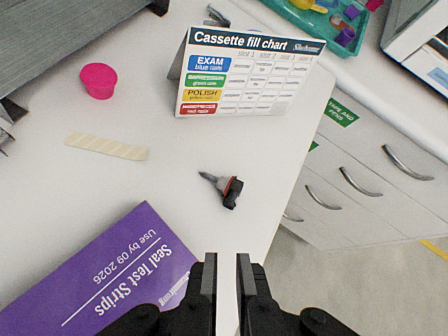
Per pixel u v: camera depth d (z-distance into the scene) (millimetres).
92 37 300
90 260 221
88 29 303
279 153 382
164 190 300
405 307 1378
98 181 280
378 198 767
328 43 538
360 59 576
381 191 740
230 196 299
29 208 249
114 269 224
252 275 116
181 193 306
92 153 291
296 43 315
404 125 543
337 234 1026
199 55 285
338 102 597
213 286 108
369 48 612
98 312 208
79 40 292
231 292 277
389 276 1429
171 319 95
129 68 358
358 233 951
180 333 83
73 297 207
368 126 606
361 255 1427
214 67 304
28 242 237
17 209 245
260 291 111
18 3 290
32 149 272
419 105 575
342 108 603
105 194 277
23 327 190
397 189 706
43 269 233
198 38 269
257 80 341
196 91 323
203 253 285
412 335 1321
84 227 257
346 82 536
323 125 666
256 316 90
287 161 380
